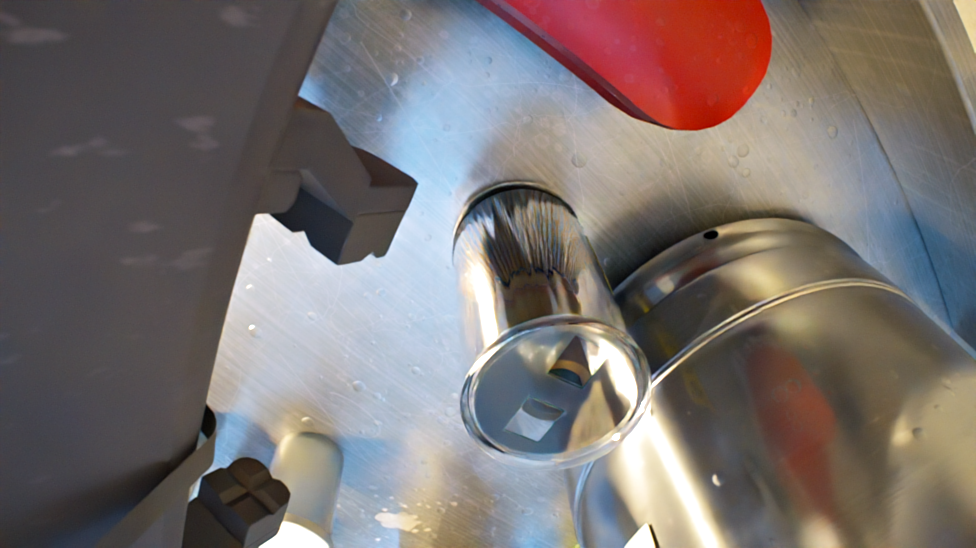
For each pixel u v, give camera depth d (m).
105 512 0.052
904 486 0.114
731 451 0.166
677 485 0.177
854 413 0.144
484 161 0.264
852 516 0.118
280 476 0.352
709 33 0.167
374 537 0.383
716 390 0.190
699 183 0.272
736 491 0.154
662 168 0.268
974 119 0.156
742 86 0.178
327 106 0.249
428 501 0.365
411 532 0.380
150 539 0.063
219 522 0.117
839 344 0.171
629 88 0.180
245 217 0.052
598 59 0.175
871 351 0.162
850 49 0.216
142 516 0.054
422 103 0.251
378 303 0.296
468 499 0.365
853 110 0.254
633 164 0.267
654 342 0.233
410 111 0.252
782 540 0.130
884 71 0.201
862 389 0.150
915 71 0.175
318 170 0.070
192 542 0.112
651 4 0.163
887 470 0.122
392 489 0.359
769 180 0.272
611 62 0.175
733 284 0.226
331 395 0.322
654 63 0.172
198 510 0.118
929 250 0.289
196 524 0.115
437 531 0.380
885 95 0.216
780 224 0.259
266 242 0.278
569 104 0.253
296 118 0.061
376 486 0.357
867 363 0.158
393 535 0.382
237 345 0.305
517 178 0.268
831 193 0.276
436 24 0.235
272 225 0.274
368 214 0.089
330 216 0.089
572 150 0.263
